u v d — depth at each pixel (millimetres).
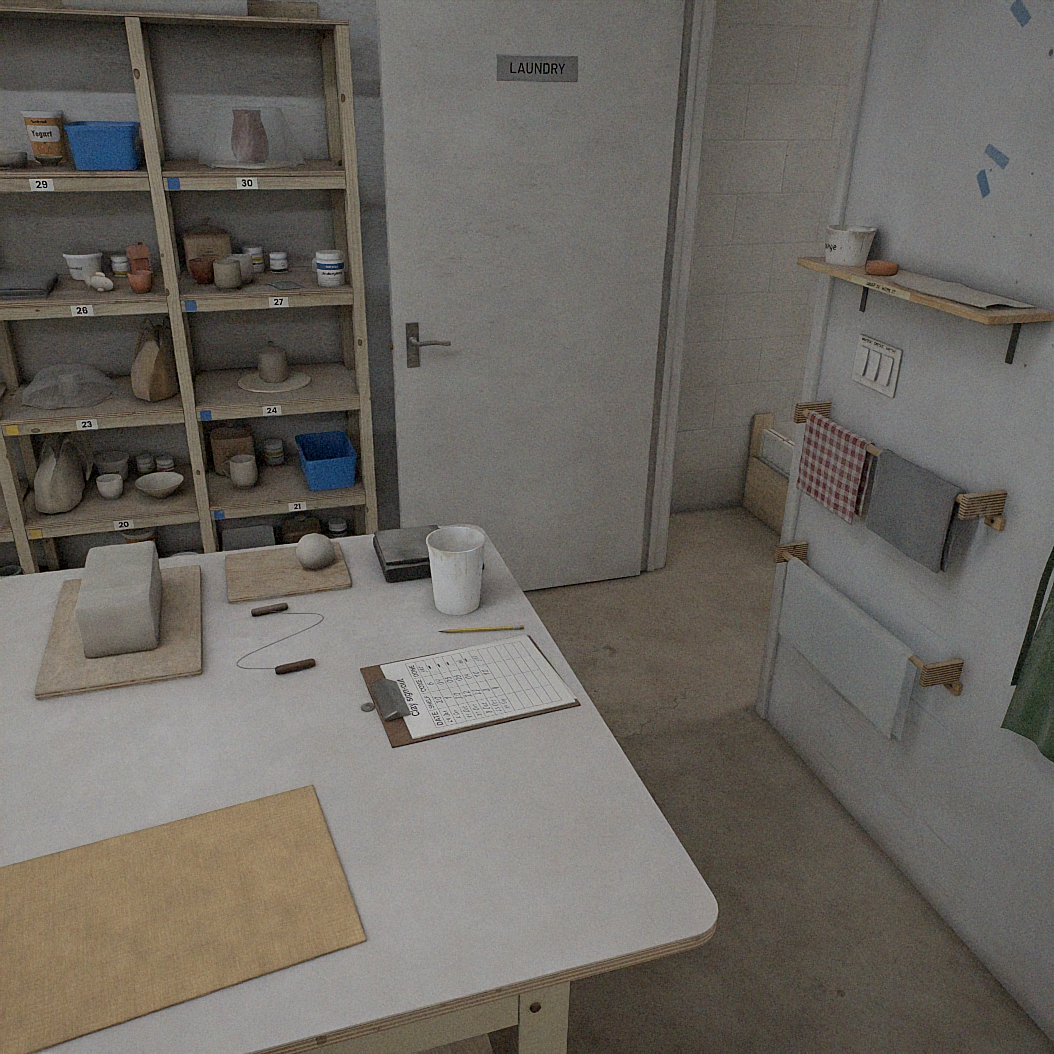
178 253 3268
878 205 2205
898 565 2283
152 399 3100
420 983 1084
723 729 2926
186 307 2965
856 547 2433
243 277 3110
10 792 1360
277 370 3296
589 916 1175
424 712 1536
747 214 3876
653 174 3142
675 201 3251
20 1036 1016
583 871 1241
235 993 1069
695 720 2964
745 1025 2012
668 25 2959
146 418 3070
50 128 2925
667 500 3758
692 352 4065
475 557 1780
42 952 1111
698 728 2928
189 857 1247
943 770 2215
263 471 3551
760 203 3873
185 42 3045
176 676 1615
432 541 1831
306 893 1196
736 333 4091
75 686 1568
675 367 3519
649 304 3333
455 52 2808
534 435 3410
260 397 3197
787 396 4306
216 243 3168
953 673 2112
